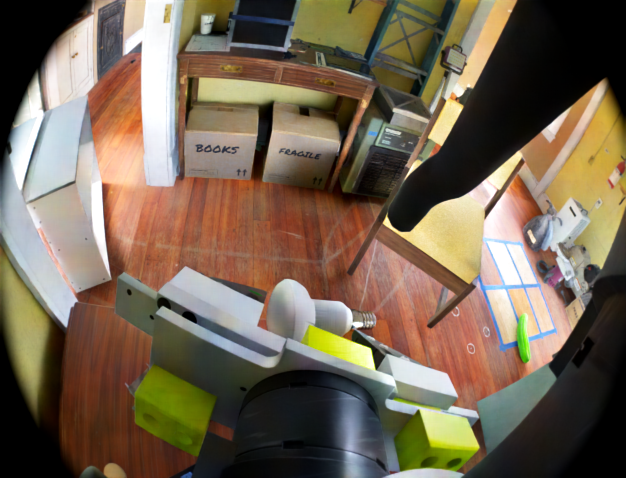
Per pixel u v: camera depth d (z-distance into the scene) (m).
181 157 1.490
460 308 1.639
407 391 0.132
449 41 1.516
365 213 1.865
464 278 1.217
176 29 0.943
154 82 1.076
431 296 1.630
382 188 1.881
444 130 1.355
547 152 2.776
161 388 0.096
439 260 1.234
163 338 0.101
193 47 1.104
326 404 0.087
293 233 1.614
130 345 0.392
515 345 1.591
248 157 1.628
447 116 1.306
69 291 0.449
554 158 2.674
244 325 0.118
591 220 2.177
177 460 0.318
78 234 0.866
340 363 0.105
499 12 3.048
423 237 1.210
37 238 0.319
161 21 0.861
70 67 1.451
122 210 1.374
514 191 2.890
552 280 2.027
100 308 0.404
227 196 1.636
